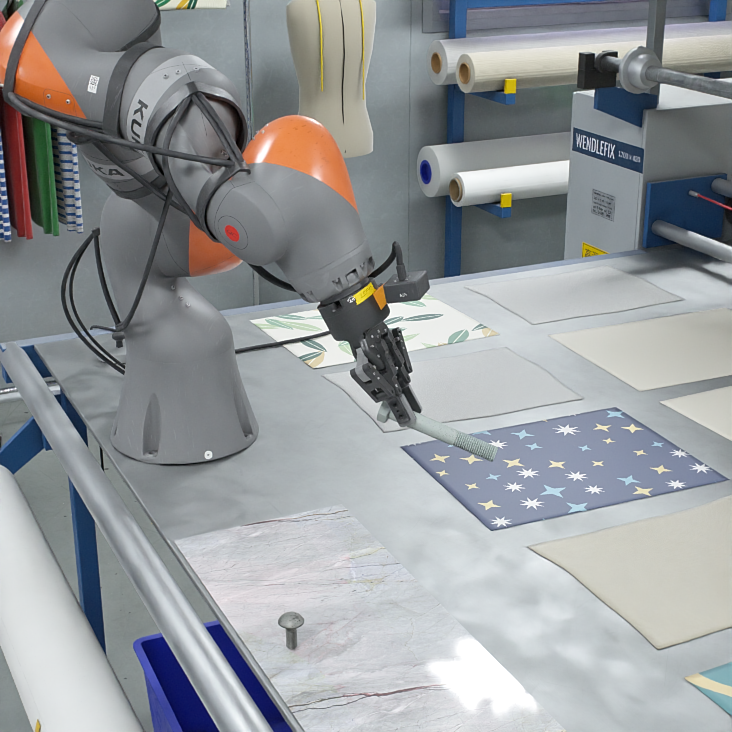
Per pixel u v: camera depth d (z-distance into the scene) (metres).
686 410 2.247
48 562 2.162
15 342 2.580
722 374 2.403
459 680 1.511
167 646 2.823
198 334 2.036
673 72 2.748
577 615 1.642
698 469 2.030
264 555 1.784
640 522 1.869
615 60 2.921
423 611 1.650
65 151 4.129
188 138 1.490
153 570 1.747
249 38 4.435
